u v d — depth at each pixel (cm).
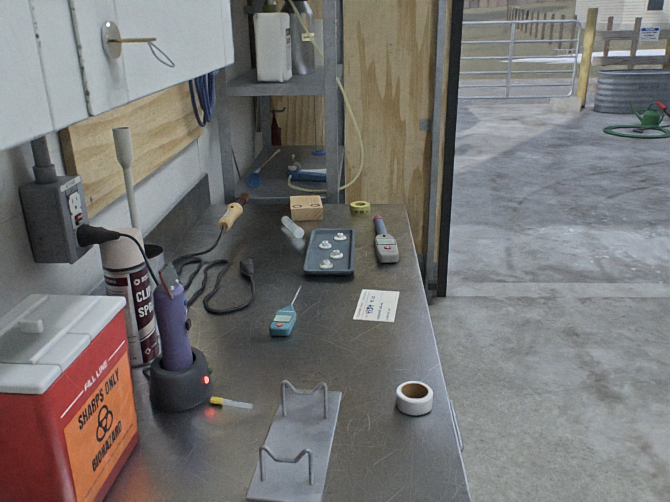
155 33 49.6
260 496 69.3
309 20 198.4
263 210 172.4
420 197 298.4
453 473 72.8
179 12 56.2
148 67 48.0
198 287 124.1
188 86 153.8
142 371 94.1
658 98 847.3
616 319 290.9
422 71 275.8
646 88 842.4
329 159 178.5
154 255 107.1
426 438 78.8
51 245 83.8
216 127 191.4
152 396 85.9
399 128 286.1
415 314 111.2
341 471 73.4
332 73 169.2
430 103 281.0
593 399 231.6
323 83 176.1
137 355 95.2
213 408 85.7
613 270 345.4
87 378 64.1
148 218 130.6
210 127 183.8
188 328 84.7
